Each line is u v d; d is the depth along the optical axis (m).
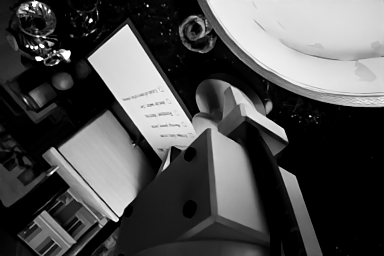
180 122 0.479
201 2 0.263
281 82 0.262
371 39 0.196
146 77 0.456
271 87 0.301
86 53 0.565
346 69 0.216
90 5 0.436
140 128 0.621
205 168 0.096
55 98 0.808
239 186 0.096
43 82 0.785
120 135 0.689
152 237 0.107
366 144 0.266
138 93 0.514
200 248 0.085
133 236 0.123
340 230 0.295
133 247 0.117
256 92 0.320
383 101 0.208
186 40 0.309
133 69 0.468
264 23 0.243
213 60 0.333
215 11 0.260
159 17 0.347
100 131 0.665
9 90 1.778
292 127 0.318
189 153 0.109
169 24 0.343
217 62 0.331
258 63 0.266
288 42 0.239
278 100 0.306
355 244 0.271
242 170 0.104
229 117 0.124
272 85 0.298
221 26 0.266
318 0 0.204
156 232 0.106
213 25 0.271
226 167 0.099
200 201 0.090
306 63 0.235
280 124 0.328
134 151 0.703
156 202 0.118
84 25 0.493
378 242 0.257
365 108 0.243
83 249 4.393
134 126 0.652
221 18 0.261
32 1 0.485
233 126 0.119
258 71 0.272
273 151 0.128
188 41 0.309
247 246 0.087
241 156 0.110
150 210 0.120
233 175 0.098
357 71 0.210
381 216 0.277
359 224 0.286
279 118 0.323
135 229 0.124
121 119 0.680
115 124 0.686
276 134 0.122
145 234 0.113
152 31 0.375
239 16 0.249
